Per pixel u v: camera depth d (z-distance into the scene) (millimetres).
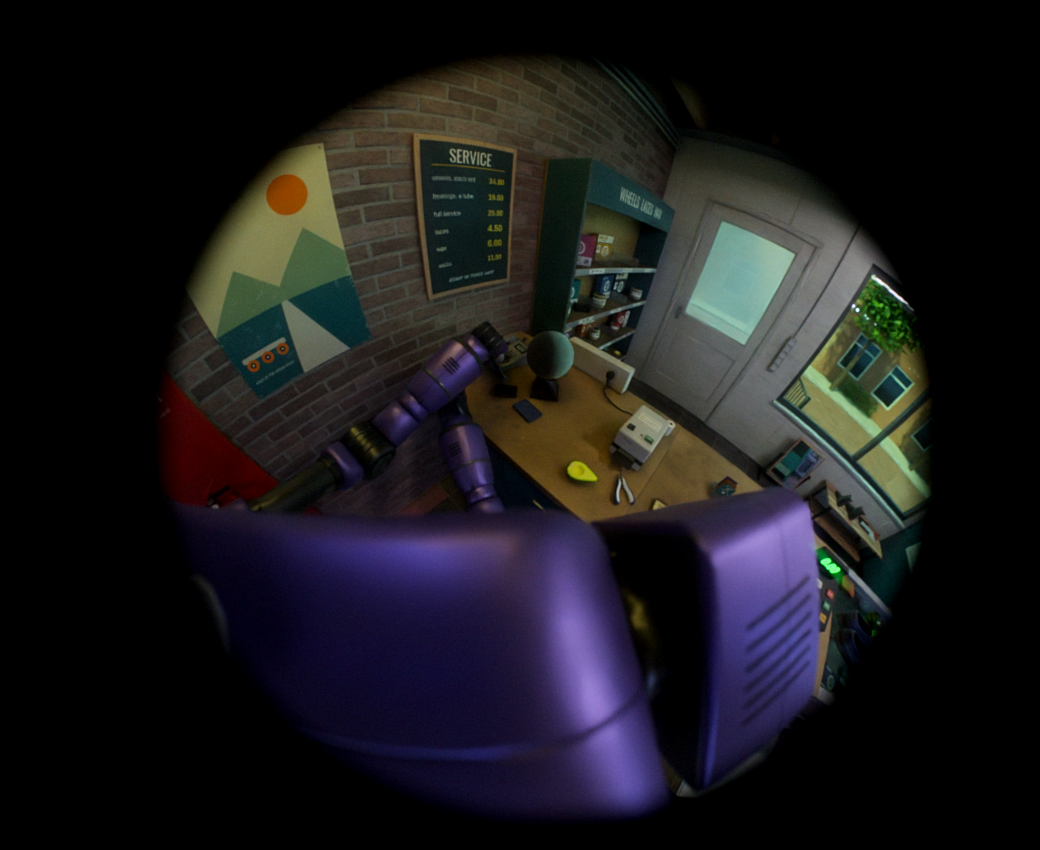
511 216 822
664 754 81
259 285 347
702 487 792
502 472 1031
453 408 706
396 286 718
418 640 63
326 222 392
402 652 59
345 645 55
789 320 1341
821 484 1661
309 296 493
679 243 1648
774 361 1591
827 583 457
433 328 966
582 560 101
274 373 520
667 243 1721
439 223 648
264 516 81
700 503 195
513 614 75
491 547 91
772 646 78
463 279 893
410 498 1547
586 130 659
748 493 162
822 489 1623
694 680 83
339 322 627
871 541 1094
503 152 568
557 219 886
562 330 1292
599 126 666
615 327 1993
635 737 52
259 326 408
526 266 1111
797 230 893
